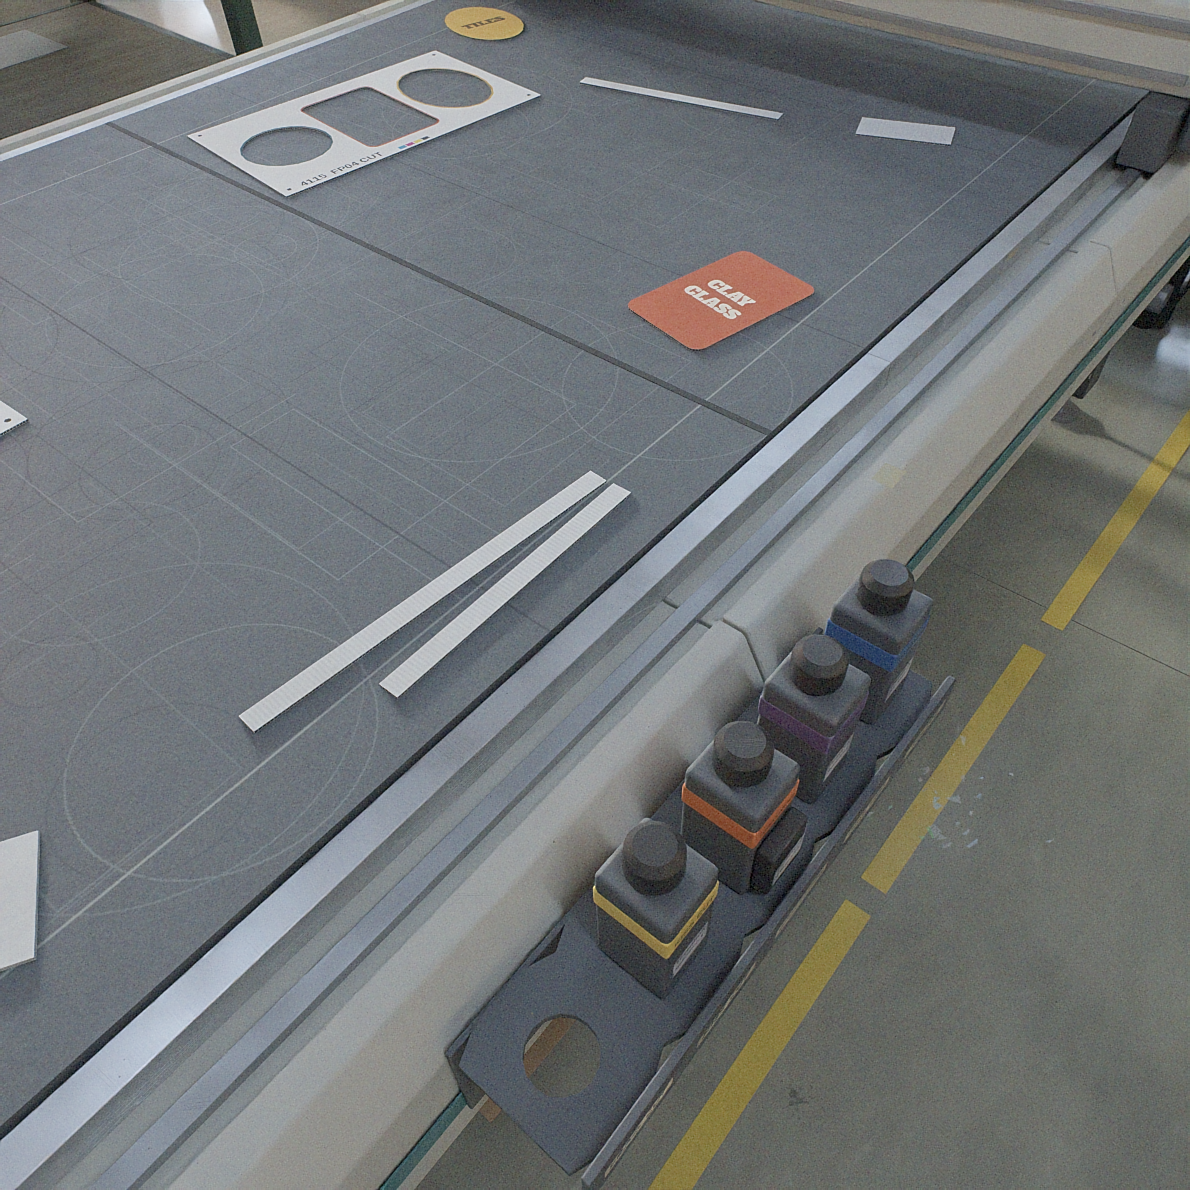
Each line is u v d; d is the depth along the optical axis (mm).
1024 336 1462
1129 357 2790
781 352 1405
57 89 3569
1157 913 1701
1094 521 2350
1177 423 2588
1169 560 2259
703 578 1179
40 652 1059
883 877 1752
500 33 2271
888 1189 1433
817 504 1262
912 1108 1503
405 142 1893
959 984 1625
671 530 1187
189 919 853
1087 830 1807
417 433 1299
